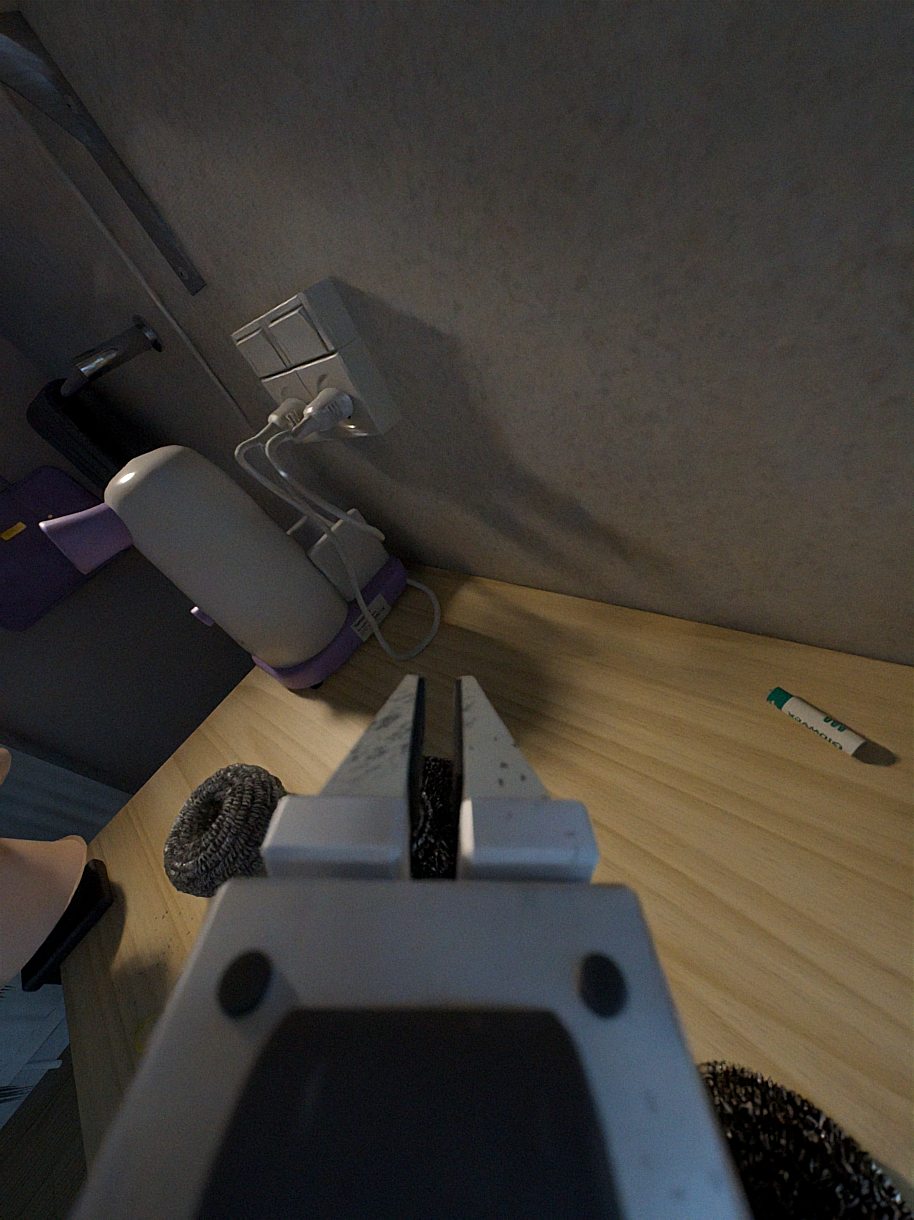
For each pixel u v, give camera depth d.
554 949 0.054
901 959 0.157
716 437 0.192
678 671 0.268
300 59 0.173
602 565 0.304
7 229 0.440
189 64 0.200
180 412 0.553
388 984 0.050
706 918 0.186
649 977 0.052
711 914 0.187
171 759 0.418
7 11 0.227
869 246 0.125
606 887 0.061
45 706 0.918
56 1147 0.920
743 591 0.250
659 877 0.203
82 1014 0.274
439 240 0.197
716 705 0.245
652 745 0.245
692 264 0.152
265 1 0.164
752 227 0.136
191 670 1.128
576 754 0.259
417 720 0.103
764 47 0.110
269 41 0.174
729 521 0.221
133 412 0.670
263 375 0.325
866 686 0.221
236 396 0.429
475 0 0.133
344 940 0.054
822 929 0.170
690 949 0.182
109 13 0.203
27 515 0.767
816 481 0.182
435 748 0.303
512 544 0.349
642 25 0.119
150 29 0.198
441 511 0.373
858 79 0.106
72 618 0.923
